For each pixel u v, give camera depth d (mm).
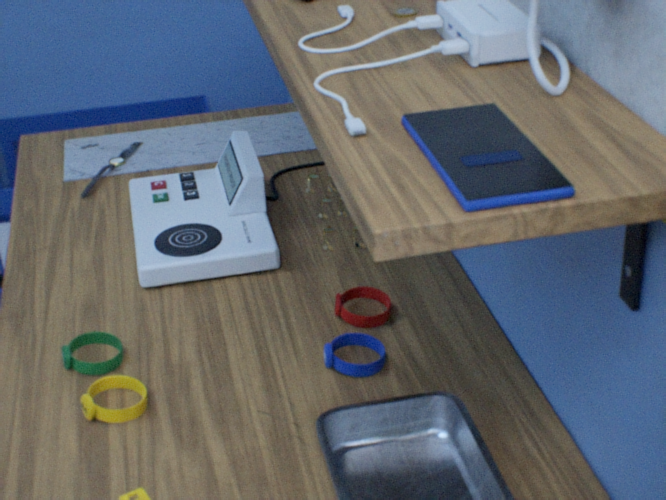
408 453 996
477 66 884
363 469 980
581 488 945
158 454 1015
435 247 655
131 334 1200
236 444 1022
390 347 1152
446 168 693
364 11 1035
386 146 750
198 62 2512
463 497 941
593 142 738
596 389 937
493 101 814
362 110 811
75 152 1653
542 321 1048
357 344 1154
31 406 1091
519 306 1110
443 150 718
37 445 1036
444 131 746
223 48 2509
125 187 1539
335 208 1448
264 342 1172
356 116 801
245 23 2491
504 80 852
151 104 2487
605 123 766
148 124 1746
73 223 1447
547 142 742
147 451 1020
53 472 1000
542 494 941
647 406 840
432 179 699
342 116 803
